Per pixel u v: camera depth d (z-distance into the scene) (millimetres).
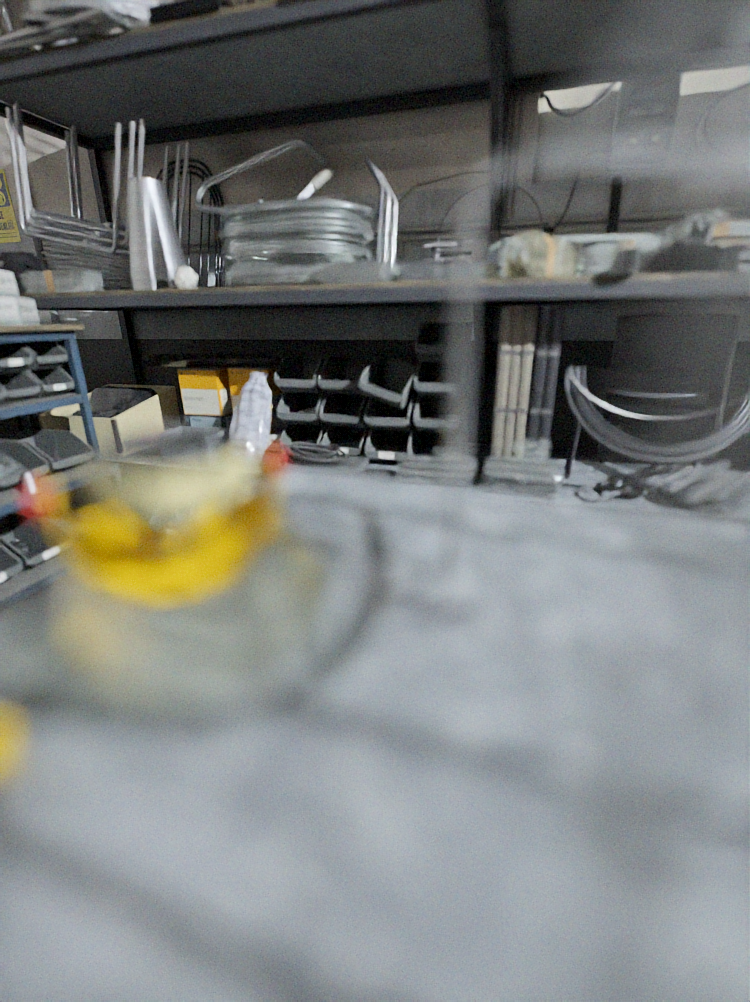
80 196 2549
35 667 460
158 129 2600
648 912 267
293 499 883
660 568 108
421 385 2103
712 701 412
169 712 406
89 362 3336
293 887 280
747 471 91
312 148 2151
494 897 274
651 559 653
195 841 305
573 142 389
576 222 2231
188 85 2125
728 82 280
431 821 316
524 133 2189
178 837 307
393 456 2237
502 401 1927
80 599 572
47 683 440
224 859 295
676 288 1528
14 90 2156
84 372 3378
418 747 370
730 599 102
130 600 569
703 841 302
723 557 97
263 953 251
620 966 148
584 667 453
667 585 106
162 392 2726
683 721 113
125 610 549
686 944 253
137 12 1779
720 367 89
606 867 137
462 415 541
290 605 556
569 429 2567
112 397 2729
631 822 127
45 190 2986
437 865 290
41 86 2121
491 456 1948
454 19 1673
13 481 1956
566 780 343
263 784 342
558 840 304
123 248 2368
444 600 563
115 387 2787
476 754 364
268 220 1965
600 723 391
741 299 84
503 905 270
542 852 297
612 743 372
